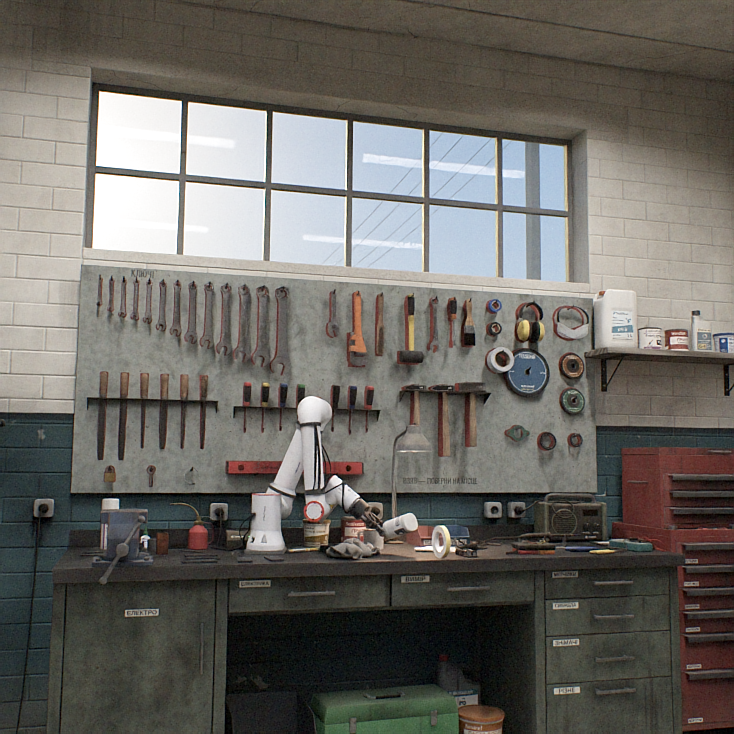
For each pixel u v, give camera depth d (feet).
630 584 11.110
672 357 13.406
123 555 8.821
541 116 13.902
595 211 14.000
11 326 11.422
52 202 11.724
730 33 13.216
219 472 11.845
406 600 10.287
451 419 12.842
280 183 13.138
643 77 14.515
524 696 11.049
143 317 11.779
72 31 12.032
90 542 11.378
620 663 10.959
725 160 14.799
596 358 13.628
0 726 10.902
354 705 10.171
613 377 13.783
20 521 11.205
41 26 11.918
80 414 11.432
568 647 10.789
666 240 14.310
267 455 12.047
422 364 12.806
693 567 11.800
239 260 12.331
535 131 14.239
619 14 12.686
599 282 13.881
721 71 14.494
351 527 11.833
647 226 14.239
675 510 12.299
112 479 11.345
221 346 11.883
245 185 12.986
